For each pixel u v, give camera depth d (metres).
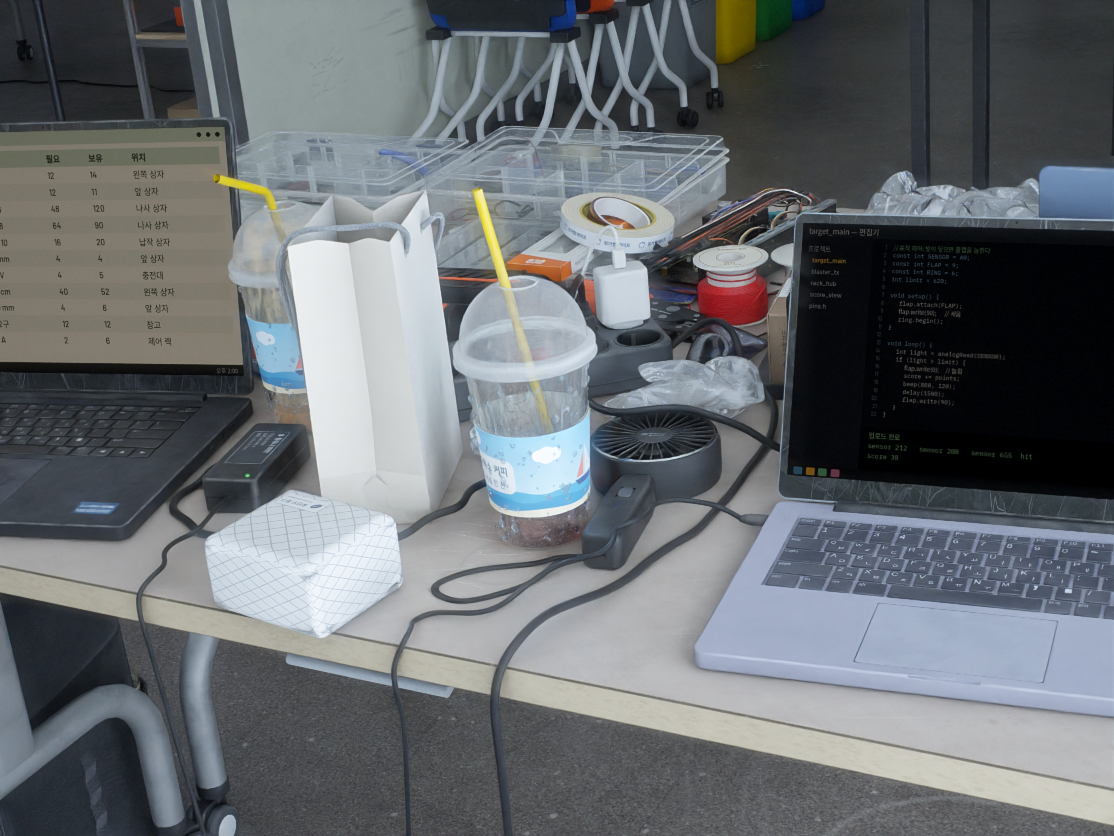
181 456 1.522
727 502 1.379
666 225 1.898
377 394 1.377
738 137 5.115
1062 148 4.731
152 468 1.505
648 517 1.357
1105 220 1.267
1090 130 4.864
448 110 4.981
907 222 1.315
